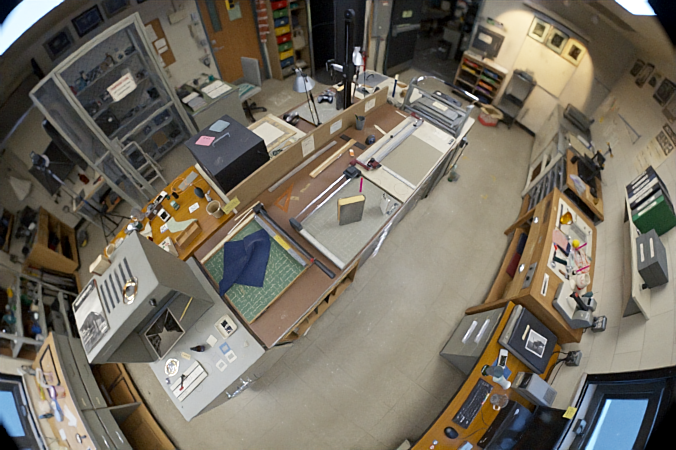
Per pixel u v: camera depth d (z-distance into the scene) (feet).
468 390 3.089
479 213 7.664
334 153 5.030
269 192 4.599
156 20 5.413
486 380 3.131
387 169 4.692
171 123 9.567
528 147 9.679
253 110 10.839
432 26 17.866
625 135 3.356
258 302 3.438
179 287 2.693
